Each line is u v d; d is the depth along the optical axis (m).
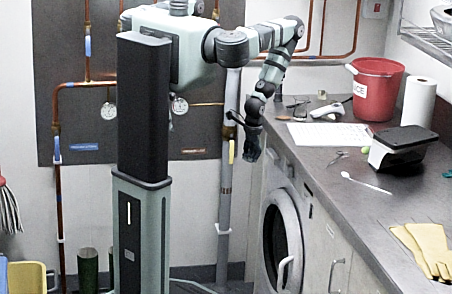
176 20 2.332
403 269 1.893
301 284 2.742
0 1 2.766
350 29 3.128
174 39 2.321
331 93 3.226
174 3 2.359
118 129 2.438
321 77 3.186
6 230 3.027
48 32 2.850
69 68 2.925
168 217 2.495
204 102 3.108
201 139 3.171
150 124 2.336
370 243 2.013
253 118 2.502
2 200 2.982
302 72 3.157
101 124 3.046
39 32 2.842
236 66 2.297
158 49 2.246
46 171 3.076
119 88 2.380
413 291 1.798
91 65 2.940
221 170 3.189
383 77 2.818
